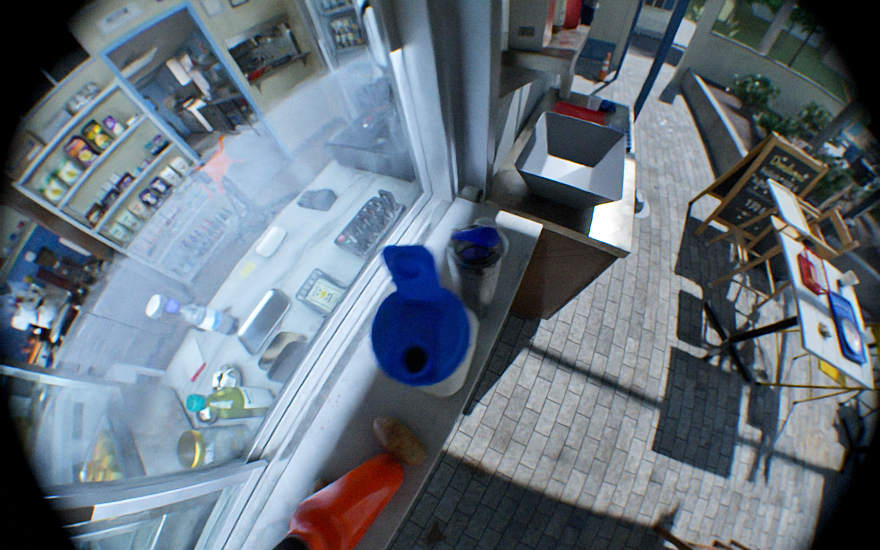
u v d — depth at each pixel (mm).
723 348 1062
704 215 1589
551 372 1239
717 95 2293
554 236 689
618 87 2902
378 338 179
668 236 1541
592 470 962
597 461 979
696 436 910
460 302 191
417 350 357
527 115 967
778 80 1741
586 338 1297
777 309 1094
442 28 262
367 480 237
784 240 650
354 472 247
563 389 1186
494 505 956
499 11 236
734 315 1167
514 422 1144
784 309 1076
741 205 1131
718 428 892
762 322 1089
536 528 870
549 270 857
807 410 716
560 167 751
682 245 1487
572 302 1414
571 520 860
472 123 437
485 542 868
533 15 276
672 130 2244
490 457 1075
